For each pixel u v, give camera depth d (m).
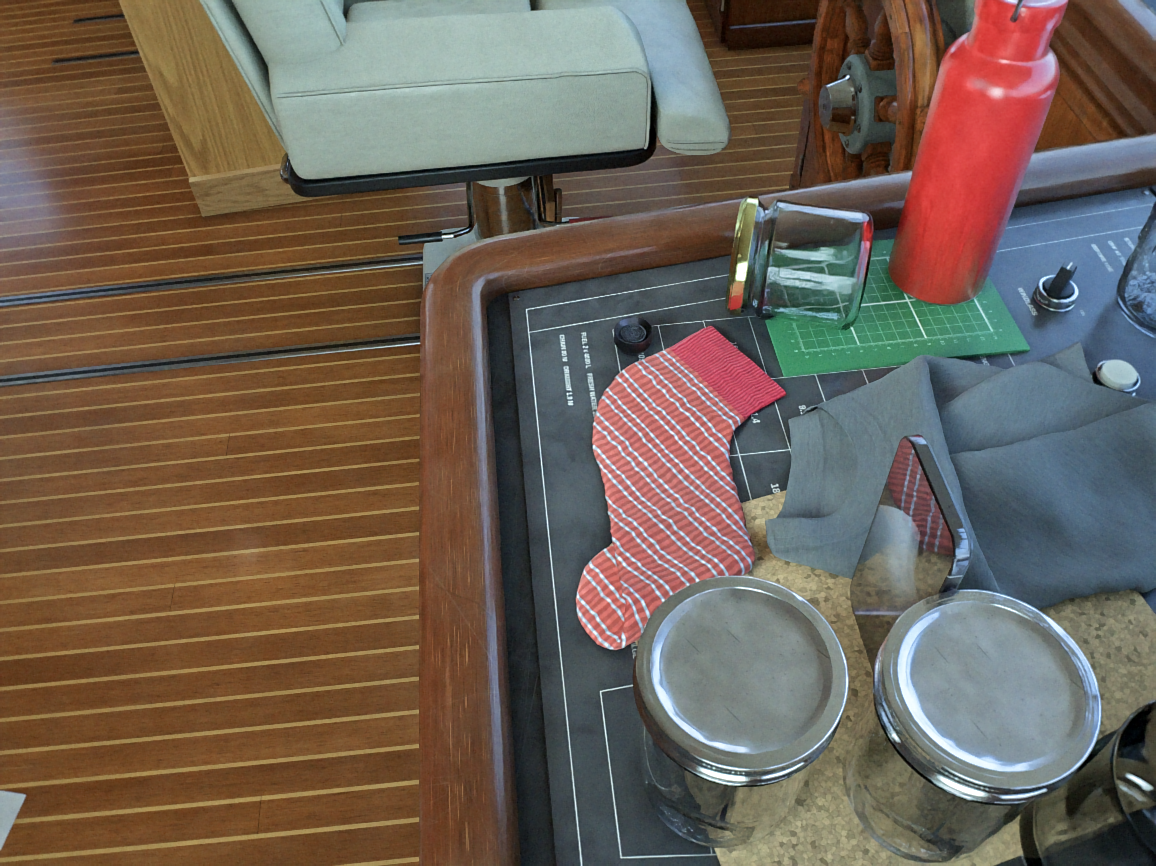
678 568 0.557
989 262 0.688
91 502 1.781
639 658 0.402
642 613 0.535
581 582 0.571
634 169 2.377
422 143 1.496
